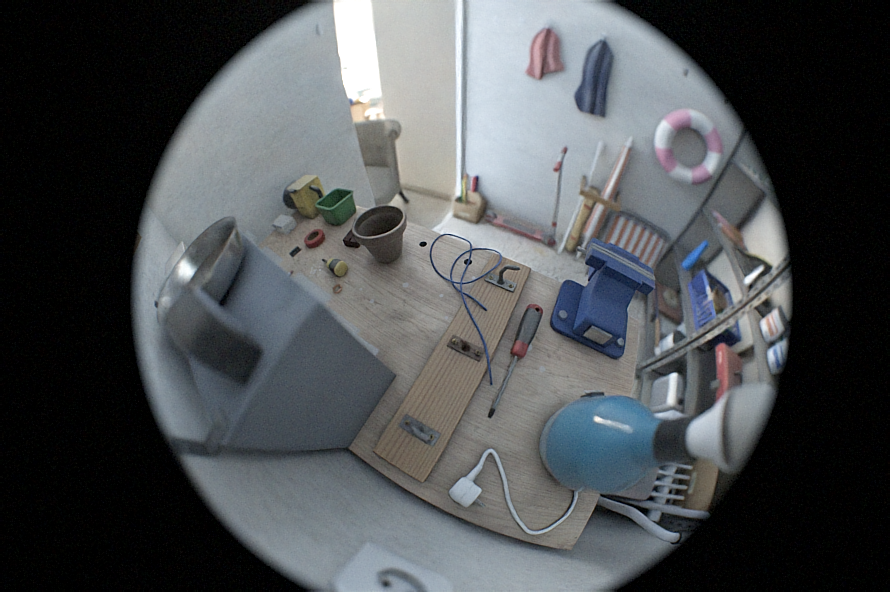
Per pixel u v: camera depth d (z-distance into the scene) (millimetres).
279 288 152
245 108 290
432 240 519
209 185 317
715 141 473
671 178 888
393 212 451
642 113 724
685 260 991
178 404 68
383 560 85
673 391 782
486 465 271
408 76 1173
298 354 141
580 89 807
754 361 432
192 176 250
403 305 421
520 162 1446
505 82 1000
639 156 936
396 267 473
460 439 294
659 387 911
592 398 236
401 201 2099
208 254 165
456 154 1589
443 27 765
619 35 420
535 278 459
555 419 255
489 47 823
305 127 519
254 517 55
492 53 854
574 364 356
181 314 63
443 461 275
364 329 392
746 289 429
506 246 1740
